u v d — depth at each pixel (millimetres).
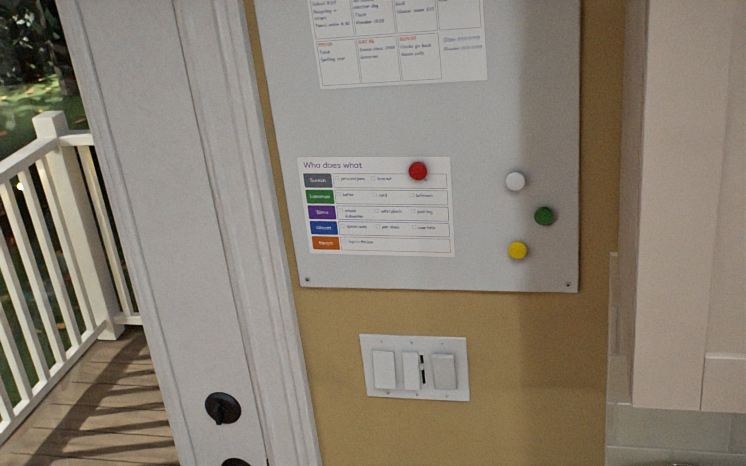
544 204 1088
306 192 1156
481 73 1026
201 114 1134
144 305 1317
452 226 1131
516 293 1168
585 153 1053
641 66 697
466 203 1111
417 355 1243
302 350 1296
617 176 1058
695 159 694
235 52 1068
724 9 636
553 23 980
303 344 1291
